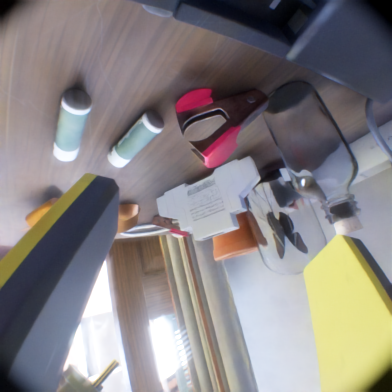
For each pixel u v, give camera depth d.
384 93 0.135
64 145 0.129
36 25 0.077
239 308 0.575
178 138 0.174
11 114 0.113
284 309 0.480
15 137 0.129
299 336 0.448
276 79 0.139
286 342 0.469
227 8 0.080
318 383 0.403
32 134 0.131
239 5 0.085
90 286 0.052
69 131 0.119
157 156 0.191
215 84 0.133
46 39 0.084
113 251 0.635
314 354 0.419
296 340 0.452
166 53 0.106
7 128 0.121
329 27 0.083
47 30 0.081
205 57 0.114
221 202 0.227
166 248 0.611
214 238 0.331
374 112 0.204
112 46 0.096
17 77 0.095
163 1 0.064
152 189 0.250
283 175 0.259
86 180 0.054
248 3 0.085
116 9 0.082
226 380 0.434
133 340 0.561
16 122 0.119
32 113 0.117
